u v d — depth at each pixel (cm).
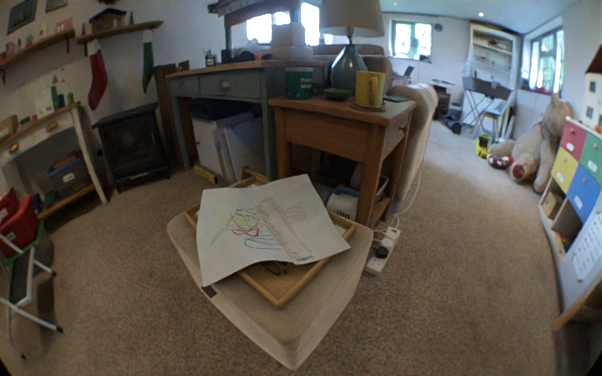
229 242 40.5
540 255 62.6
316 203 54.2
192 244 44.7
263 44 218.9
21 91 45.8
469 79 208.1
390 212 111.9
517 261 66.0
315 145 65.8
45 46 50.5
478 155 187.7
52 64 64.0
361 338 54.2
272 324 29.7
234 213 51.5
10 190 34.6
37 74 54.9
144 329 49.5
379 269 75.5
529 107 175.2
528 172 124.4
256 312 31.6
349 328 58.0
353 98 70.3
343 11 55.9
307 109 59.7
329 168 106.4
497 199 115.5
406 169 96.1
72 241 75.6
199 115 127.1
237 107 133.8
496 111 227.0
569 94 74.6
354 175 88.7
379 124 48.3
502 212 102.1
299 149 134.1
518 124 217.4
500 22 180.3
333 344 53.2
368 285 73.0
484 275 66.0
